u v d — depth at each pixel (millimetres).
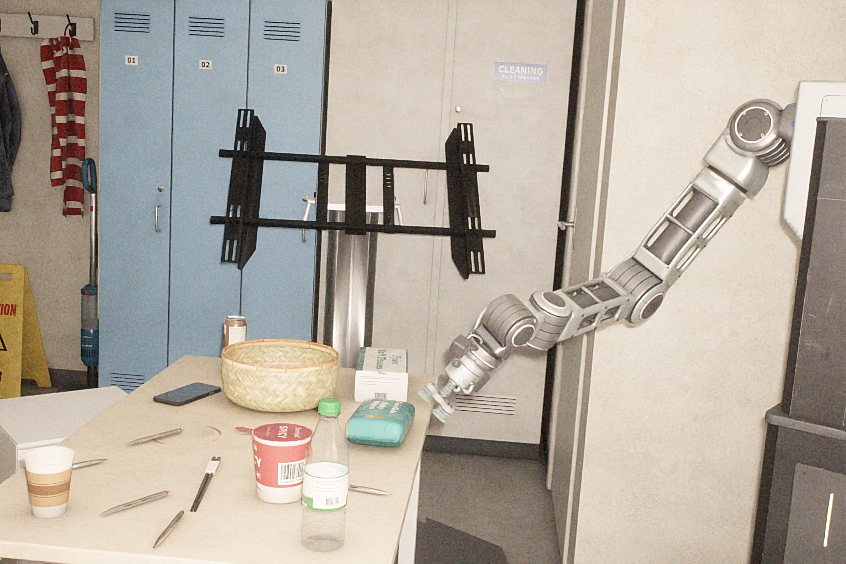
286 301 3859
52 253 4432
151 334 3927
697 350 2452
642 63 2354
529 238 3740
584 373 2655
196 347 3920
